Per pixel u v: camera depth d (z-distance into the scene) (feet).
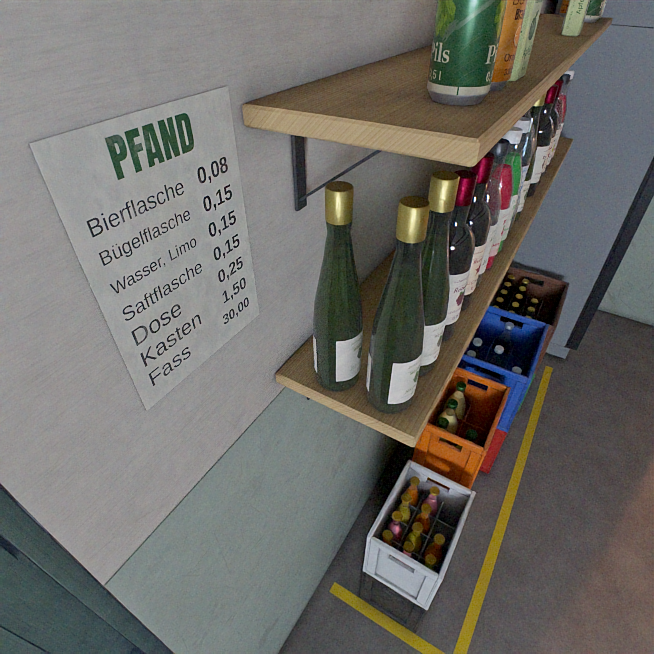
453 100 1.412
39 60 0.921
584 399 7.430
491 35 1.285
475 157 1.165
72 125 1.031
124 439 1.553
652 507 5.892
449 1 1.253
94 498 1.519
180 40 1.200
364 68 1.995
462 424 5.137
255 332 2.074
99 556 1.642
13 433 1.169
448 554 3.831
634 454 6.559
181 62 1.229
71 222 1.109
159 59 1.166
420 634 4.810
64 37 0.947
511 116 1.394
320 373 2.208
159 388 1.617
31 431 1.215
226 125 1.457
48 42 0.923
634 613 4.895
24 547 2.347
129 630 3.538
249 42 1.420
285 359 2.441
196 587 2.431
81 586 2.854
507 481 6.266
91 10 0.974
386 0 2.060
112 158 1.146
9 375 1.106
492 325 6.199
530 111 3.211
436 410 5.073
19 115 0.926
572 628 4.806
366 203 2.666
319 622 4.922
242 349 2.026
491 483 6.247
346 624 4.902
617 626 4.800
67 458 1.358
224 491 2.333
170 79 1.218
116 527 1.673
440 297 1.998
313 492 3.743
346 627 4.878
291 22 1.557
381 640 4.773
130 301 1.363
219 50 1.328
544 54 2.358
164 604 2.183
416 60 2.173
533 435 6.877
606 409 7.250
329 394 2.247
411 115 1.327
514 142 2.565
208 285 1.660
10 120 0.914
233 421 2.178
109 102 1.090
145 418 1.612
